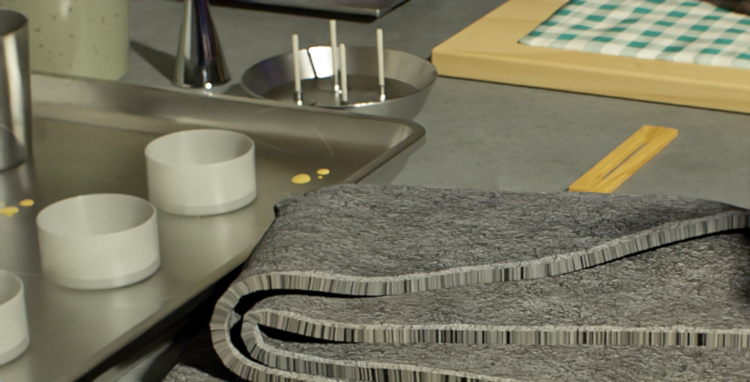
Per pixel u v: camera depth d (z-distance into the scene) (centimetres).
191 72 89.7
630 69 87.2
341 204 66.2
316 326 59.4
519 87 89.2
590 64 87.9
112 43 89.8
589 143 82.8
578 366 58.0
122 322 67.2
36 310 68.2
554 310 60.5
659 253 63.2
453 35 96.2
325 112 81.1
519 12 95.0
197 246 72.9
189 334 67.3
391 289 61.6
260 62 88.3
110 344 62.4
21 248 73.0
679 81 86.1
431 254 63.3
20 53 78.8
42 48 88.3
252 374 59.3
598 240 63.2
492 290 61.8
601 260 62.8
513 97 88.1
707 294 61.2
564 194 67.5
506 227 65.1
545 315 60.2
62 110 85.6
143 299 68.8
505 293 61.6
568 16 93.7
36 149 82.1
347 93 87.6
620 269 62.8
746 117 85.2
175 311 64.6
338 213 65.5
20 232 74.3
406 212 66.3
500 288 61.9
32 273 71.0
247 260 64.1
